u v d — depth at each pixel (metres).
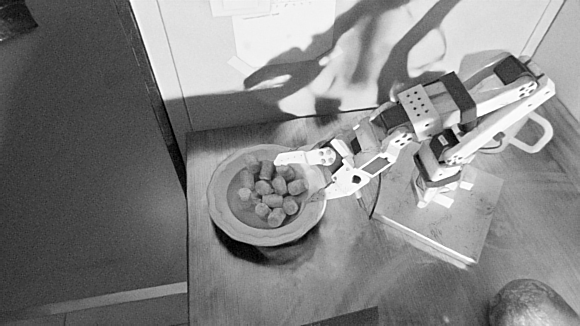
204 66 0.606
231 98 0.667
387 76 0.693
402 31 0.622
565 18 0.635
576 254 0.565
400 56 0.662
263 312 0.509
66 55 2.252
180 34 0.557
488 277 0.542
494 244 0.573
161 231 1.570
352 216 0.599
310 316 0.506
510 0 0.613
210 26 0.555
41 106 1.994
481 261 0.556
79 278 1.446
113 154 1.809
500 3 0.614
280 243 0.532
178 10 0.528
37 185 1.696
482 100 0.413
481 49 0.683
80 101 2.021
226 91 0.653
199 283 0.531
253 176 0.608
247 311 0.509
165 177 1.733
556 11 0.646
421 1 0.586
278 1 0.542
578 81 0.627
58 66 2.190
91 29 2.412
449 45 0.663
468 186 0.608
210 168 0.651
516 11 0.632
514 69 0.413
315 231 0.582
